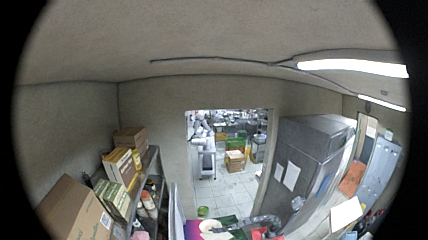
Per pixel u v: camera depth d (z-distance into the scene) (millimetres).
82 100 553
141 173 760
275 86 1446
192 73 1227
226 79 1346
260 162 4158
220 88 1353
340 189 1430
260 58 606
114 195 361
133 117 1259
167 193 1365
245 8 184
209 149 3348
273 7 155
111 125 1044
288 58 516
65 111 336
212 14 220
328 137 707
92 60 299
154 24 232
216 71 1142
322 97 1635
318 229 756
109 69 537
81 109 545
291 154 1215
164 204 1286
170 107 1309
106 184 410
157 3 146
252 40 371
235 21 250
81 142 517
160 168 1297
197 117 3733
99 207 233
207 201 2547
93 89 702
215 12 211
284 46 370
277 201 1323
